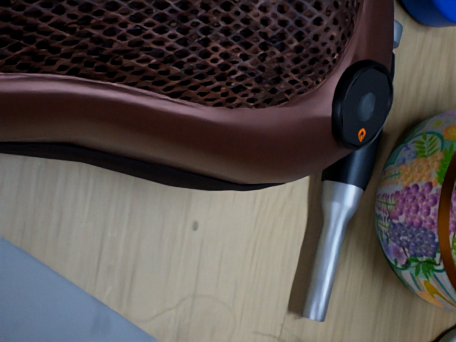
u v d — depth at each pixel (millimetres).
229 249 347
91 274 314
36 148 264
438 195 346
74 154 279
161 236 330
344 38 265
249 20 238
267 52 242
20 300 54
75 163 309
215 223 343
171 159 268
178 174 291
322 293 357
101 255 316
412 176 358
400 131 395
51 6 207
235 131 252
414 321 406
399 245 364
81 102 227
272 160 269
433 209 346
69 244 309
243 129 253
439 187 346
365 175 361
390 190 367
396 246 365
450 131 358
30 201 300
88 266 314
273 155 266
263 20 242
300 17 247
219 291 345
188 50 227
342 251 379
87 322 57
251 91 249
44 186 303
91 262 314
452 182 343
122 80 229
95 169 313
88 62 221
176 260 334
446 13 378
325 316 360
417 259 358
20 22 205
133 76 227
